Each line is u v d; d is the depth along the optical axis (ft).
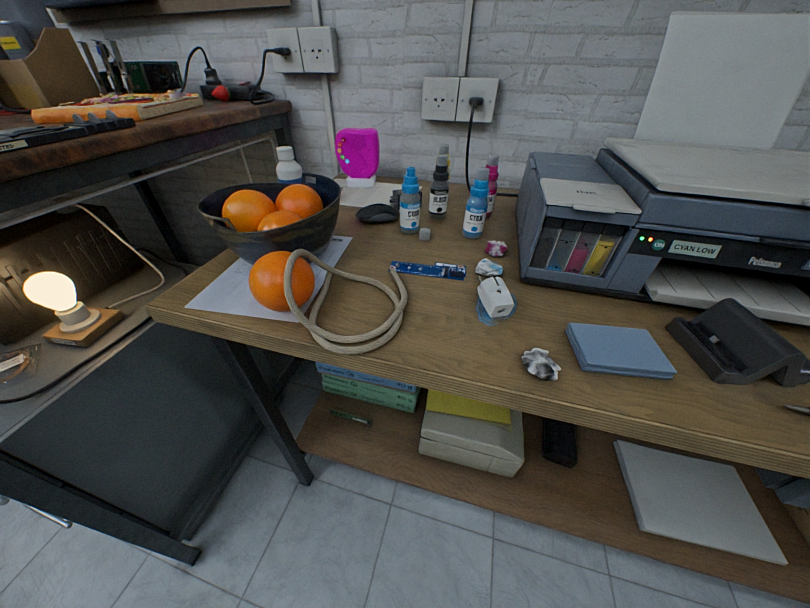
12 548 2.510
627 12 1.728
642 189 1.104
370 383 2.717
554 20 1.837
